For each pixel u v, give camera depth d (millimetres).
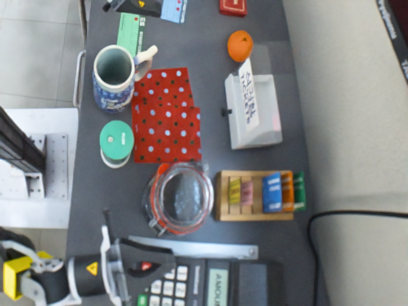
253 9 724
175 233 414
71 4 1889
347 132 447
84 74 667
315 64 570
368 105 406
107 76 644
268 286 380
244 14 700
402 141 341
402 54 318
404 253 324
